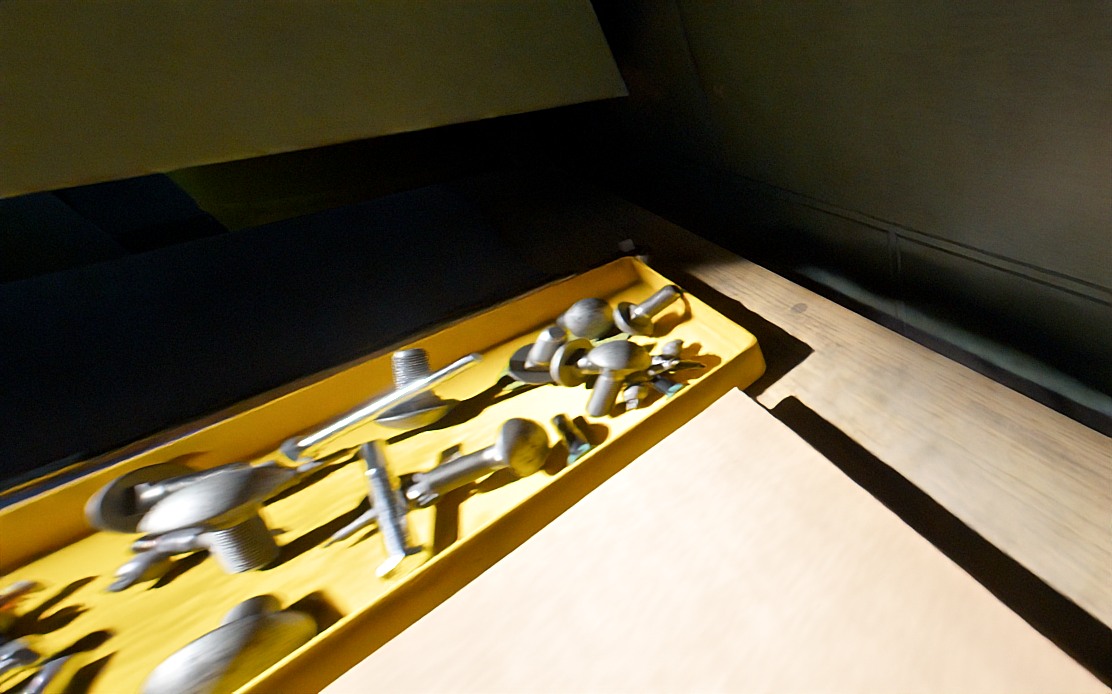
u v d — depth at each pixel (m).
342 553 0.186
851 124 0.308
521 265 0.408
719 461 0.193
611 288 0.355
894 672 0.129
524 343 0.305
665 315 0.326
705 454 0.196
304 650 0.137
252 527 0.177
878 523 0.167
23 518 0.186
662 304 0.298
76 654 0.154
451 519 0.197
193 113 0.222
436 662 0.136
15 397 0.282
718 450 0.197
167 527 0.158
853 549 0.159
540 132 0.891
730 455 0.195
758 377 0.266
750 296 0.348
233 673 0.137
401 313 0.347
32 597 0.172
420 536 0.191
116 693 0.149
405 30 0.269
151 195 0.730
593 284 0.343
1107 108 0.198
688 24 0.374
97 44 0.199
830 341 0.296
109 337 0.336
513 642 0.139
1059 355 0.291
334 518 0.200
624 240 0.379
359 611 0.145
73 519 0.195
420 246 0.455
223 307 0.367
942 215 0.296
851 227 0.369
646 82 0.478
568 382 0.255
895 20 0.245
